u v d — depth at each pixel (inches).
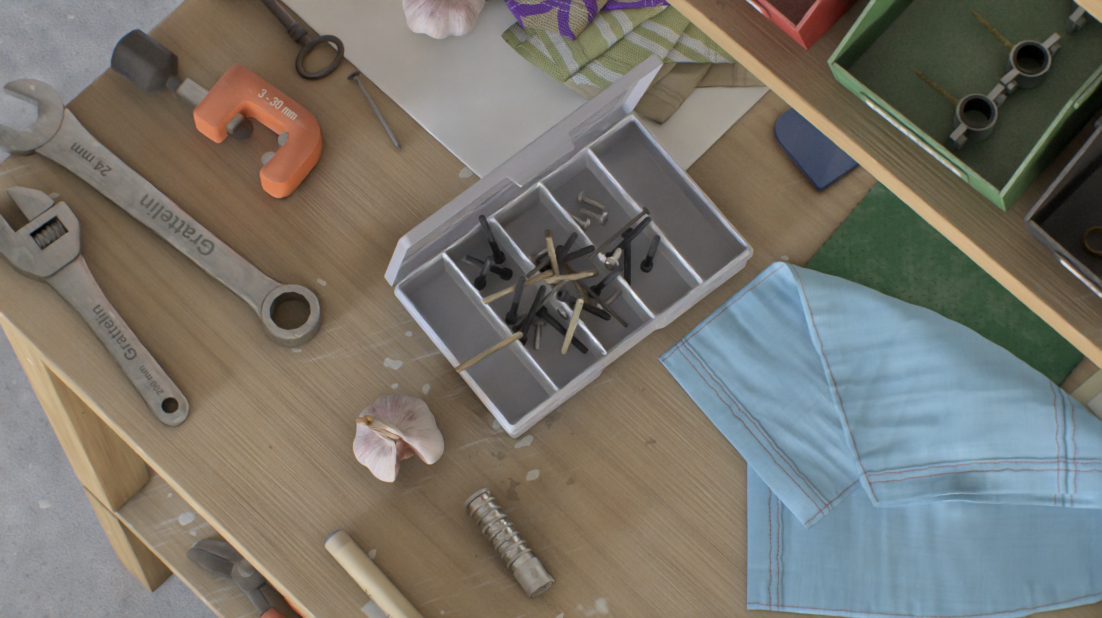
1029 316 74.71
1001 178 61.89
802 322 74.55
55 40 113.47
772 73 63.08
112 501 95.29
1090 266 61.11
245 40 78.08
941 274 75.17
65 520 106.11
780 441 73.46
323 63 77.80
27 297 75.36
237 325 75.00
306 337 74.46
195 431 73.92
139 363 74.24
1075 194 61.74
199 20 78.32
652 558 72.53
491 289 75.19
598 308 74.57
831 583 72.14
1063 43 63.09
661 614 71.99
